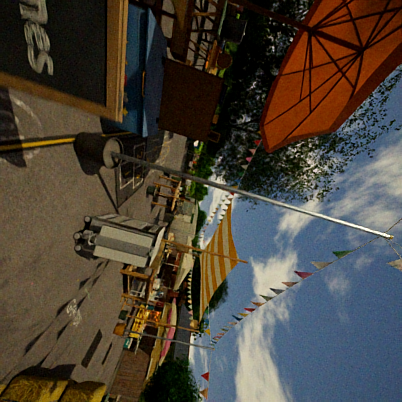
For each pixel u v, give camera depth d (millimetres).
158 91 1398
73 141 1113
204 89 1893
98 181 1556
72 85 424
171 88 1922
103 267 2279
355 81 1302
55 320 1517
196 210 14628
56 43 380
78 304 1870
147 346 7197
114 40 393
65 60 398
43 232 1094
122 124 1317
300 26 1380
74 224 1389
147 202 3713
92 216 1629
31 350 1312
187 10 1657
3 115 705
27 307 1144
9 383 1168
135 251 1416
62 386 1432
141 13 934
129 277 3441
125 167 2051
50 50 384
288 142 1603
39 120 860
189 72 1814
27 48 376
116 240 1410
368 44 1384
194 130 2176
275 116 2416
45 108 873
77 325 1999
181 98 1972
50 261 1235
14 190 838
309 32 1399
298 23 1370
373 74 849
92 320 2448
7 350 1081
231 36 2716
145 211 3773
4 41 364
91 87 433
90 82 428
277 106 2398
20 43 370
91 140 1119
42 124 881
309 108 1731
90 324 2415
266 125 2540
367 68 1248
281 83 2426
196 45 2844
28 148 841
